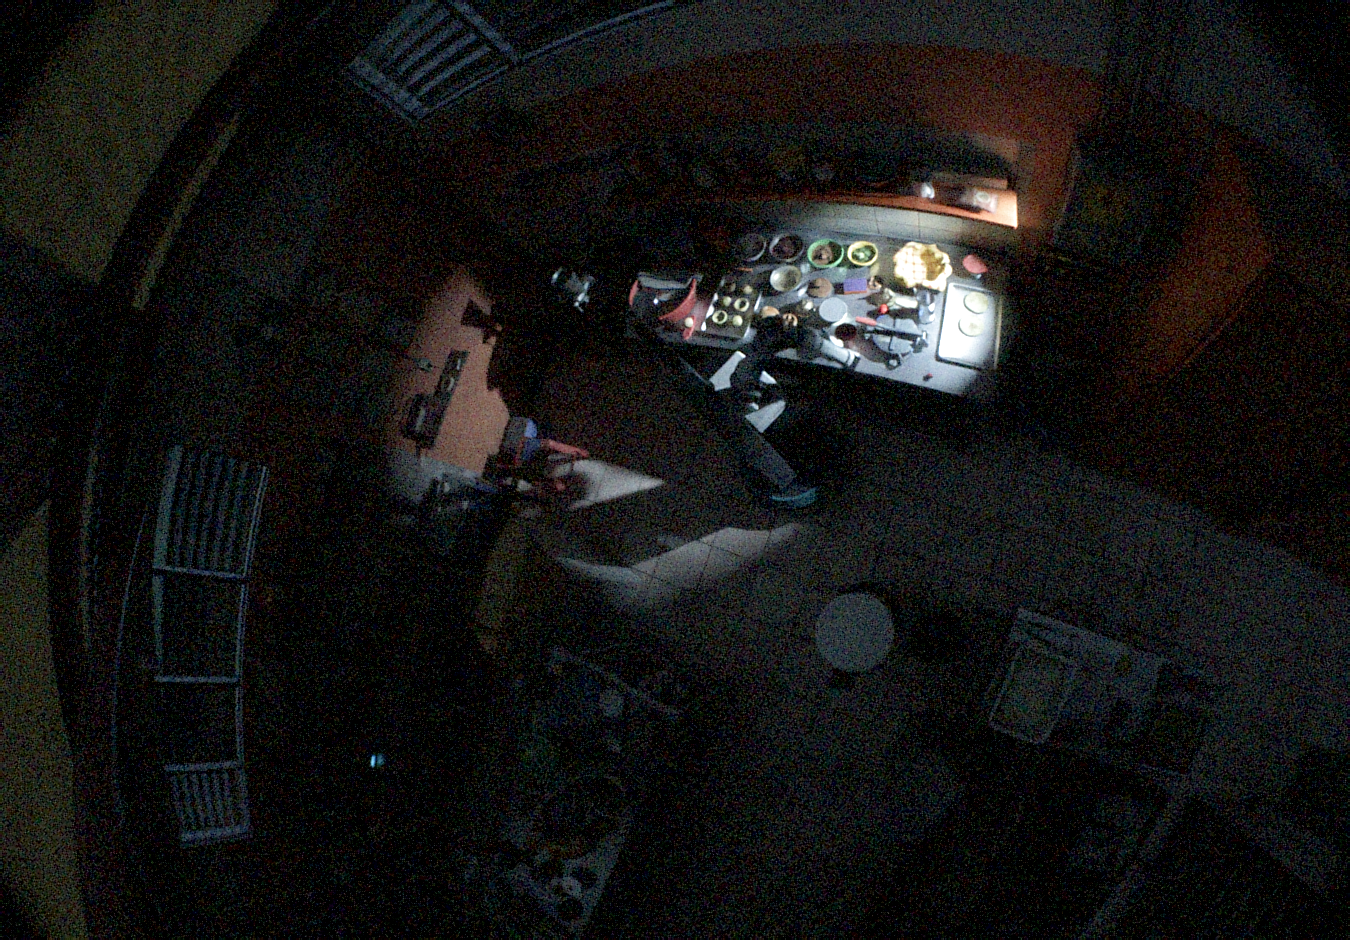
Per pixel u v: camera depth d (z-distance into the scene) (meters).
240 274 1.630
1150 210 0.737
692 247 2.192
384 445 2.835
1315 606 0.832
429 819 3.226
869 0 0.691
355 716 2.891
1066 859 0.930
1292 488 0.725
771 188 1.540
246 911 1.937
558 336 3.446
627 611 3.127
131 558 0.973
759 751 2.553
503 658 2.561
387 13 0.918
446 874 3.625
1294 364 0.415
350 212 2.040
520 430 3.587
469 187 2.374
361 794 2.848
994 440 2.220
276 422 2.122
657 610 3.026
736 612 2.781
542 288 2.958
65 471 0.437
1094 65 0.488
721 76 1.202
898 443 2.489
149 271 0.762
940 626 2.199
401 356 2.738
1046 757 1.195
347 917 2.999
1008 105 0.820
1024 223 1.271
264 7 0.327
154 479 1.505
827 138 1.354
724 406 1.618
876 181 1.282
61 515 0.437
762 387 1.837
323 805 2.491
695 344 2.218
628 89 1.374
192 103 0.386
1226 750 1.094
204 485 2.836
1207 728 0.798
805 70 1.060
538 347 3.754
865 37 0.834
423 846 3.399
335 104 1.500
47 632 0.385
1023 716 1.242
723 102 1.337
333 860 2.820
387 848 3.484
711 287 2.227
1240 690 1.137
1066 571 1.920
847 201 1.387
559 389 3.766
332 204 1.920
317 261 1.992
